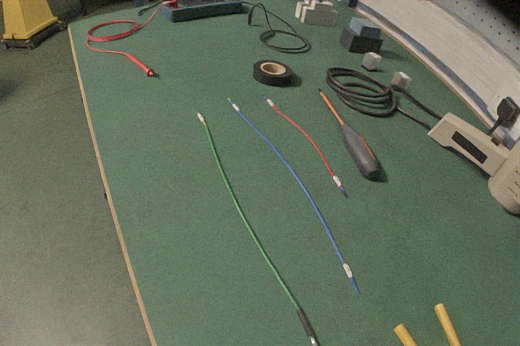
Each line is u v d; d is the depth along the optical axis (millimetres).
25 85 1654
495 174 448
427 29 512
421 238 424
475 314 396
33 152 1455
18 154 1452
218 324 372
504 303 405
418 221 433
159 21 585
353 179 446
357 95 518
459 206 452
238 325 372
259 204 421
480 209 456
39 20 1688
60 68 1709
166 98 482
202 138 454
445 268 413
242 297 382
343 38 568
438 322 388
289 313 380
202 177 430
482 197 466
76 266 1272
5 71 1729
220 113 474
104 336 1198
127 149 442
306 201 427
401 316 387
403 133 494
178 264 390
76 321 1208
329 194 434
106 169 429
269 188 430
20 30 1667
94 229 1324
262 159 446
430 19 486
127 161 435
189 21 587
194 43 549
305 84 516
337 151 462
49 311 1214
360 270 401
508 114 420
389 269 405
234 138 457
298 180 434
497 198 457
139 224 404
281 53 550
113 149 442
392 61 587
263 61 504
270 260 398
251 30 581
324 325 378
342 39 573
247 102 486
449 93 570
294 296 386
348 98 512
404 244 419
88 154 1451
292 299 380
